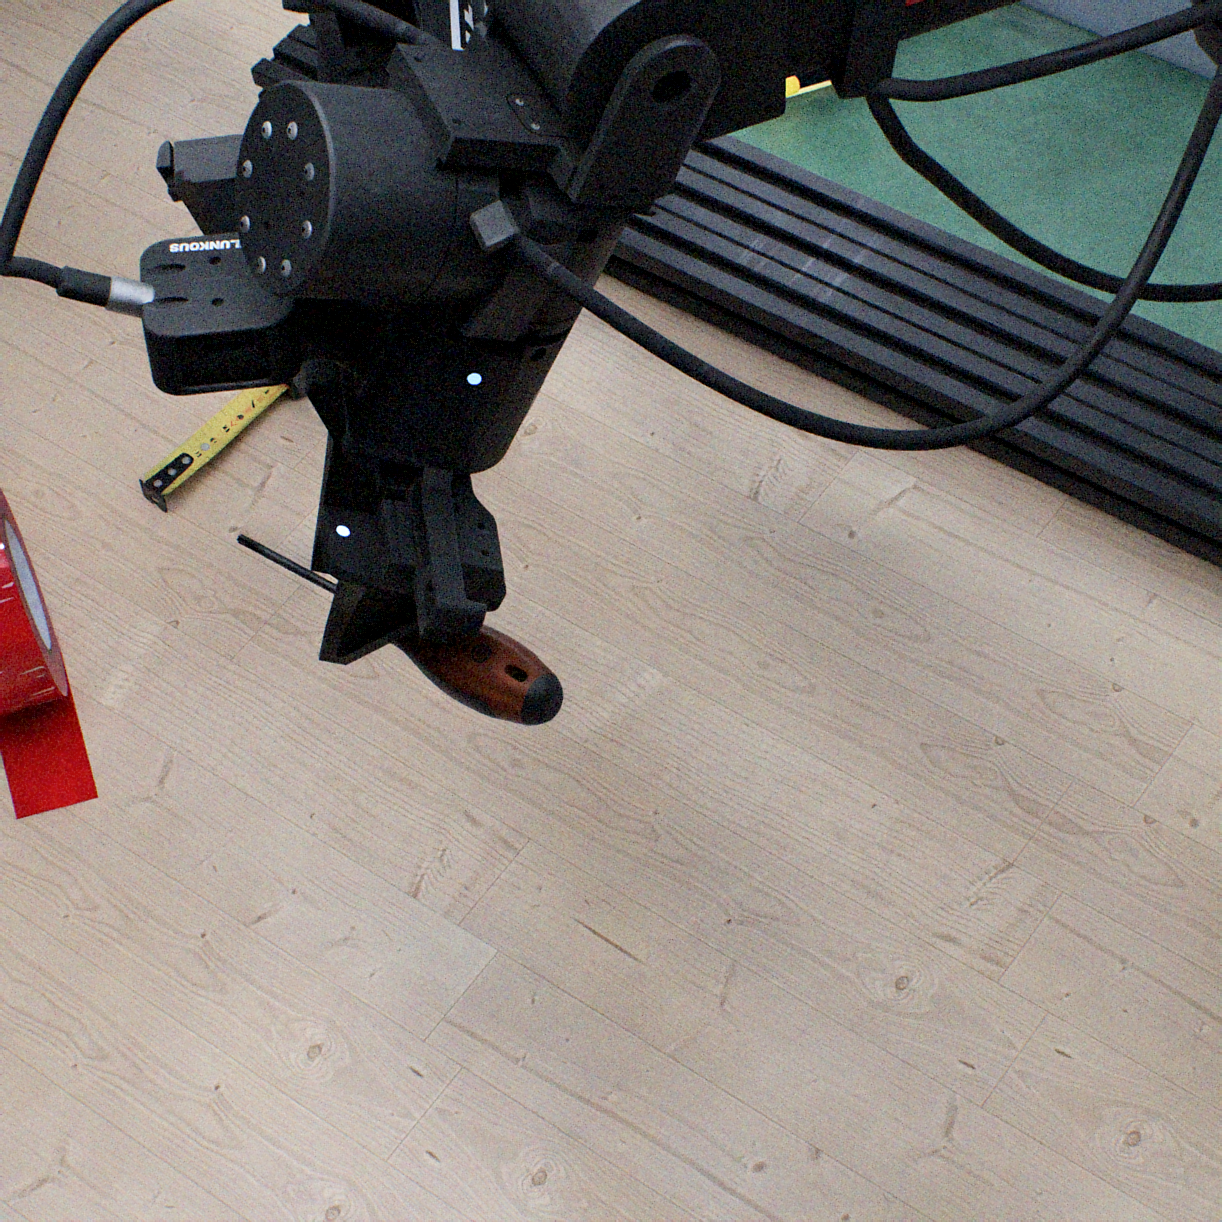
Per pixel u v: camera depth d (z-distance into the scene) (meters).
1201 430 1.283
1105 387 1.304
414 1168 1.139
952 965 1.165
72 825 1.257
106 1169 1.155
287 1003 1.191
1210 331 2.376
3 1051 1.193
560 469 1.345
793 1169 1.120
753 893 1.196
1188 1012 1.140
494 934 1.199
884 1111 1.130
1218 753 1.210
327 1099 1.162
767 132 2.576
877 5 0.820
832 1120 1.130
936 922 1.178
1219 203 2.461
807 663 1.263
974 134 2.544
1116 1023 1.141
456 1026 1.175
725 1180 1.120
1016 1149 1.114
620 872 1.210
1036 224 2.471
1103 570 1.274
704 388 1.365
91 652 1.313
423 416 0.885
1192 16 0.857
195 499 1.361
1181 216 2.457
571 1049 1.163
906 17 0.835
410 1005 1.184
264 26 1.556
